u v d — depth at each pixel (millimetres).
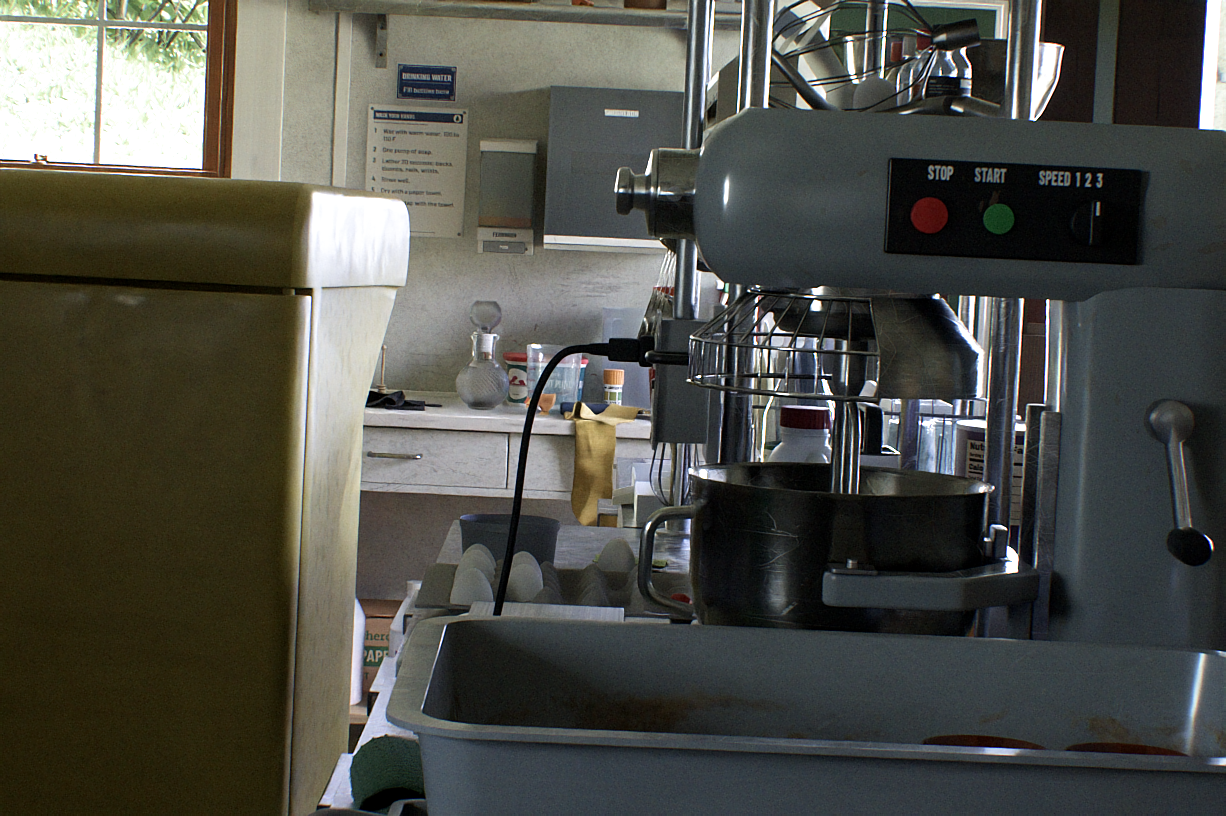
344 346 3859
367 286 3977
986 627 2369
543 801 1456
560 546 3476
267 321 3531
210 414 3546
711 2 3603
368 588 6199
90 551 3573
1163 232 2022
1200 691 1802
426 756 1470
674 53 6116
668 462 4580
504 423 5626
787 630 1819
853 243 2021
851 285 2036
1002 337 2351
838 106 3408
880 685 1805
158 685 3570
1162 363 2039
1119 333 2037
